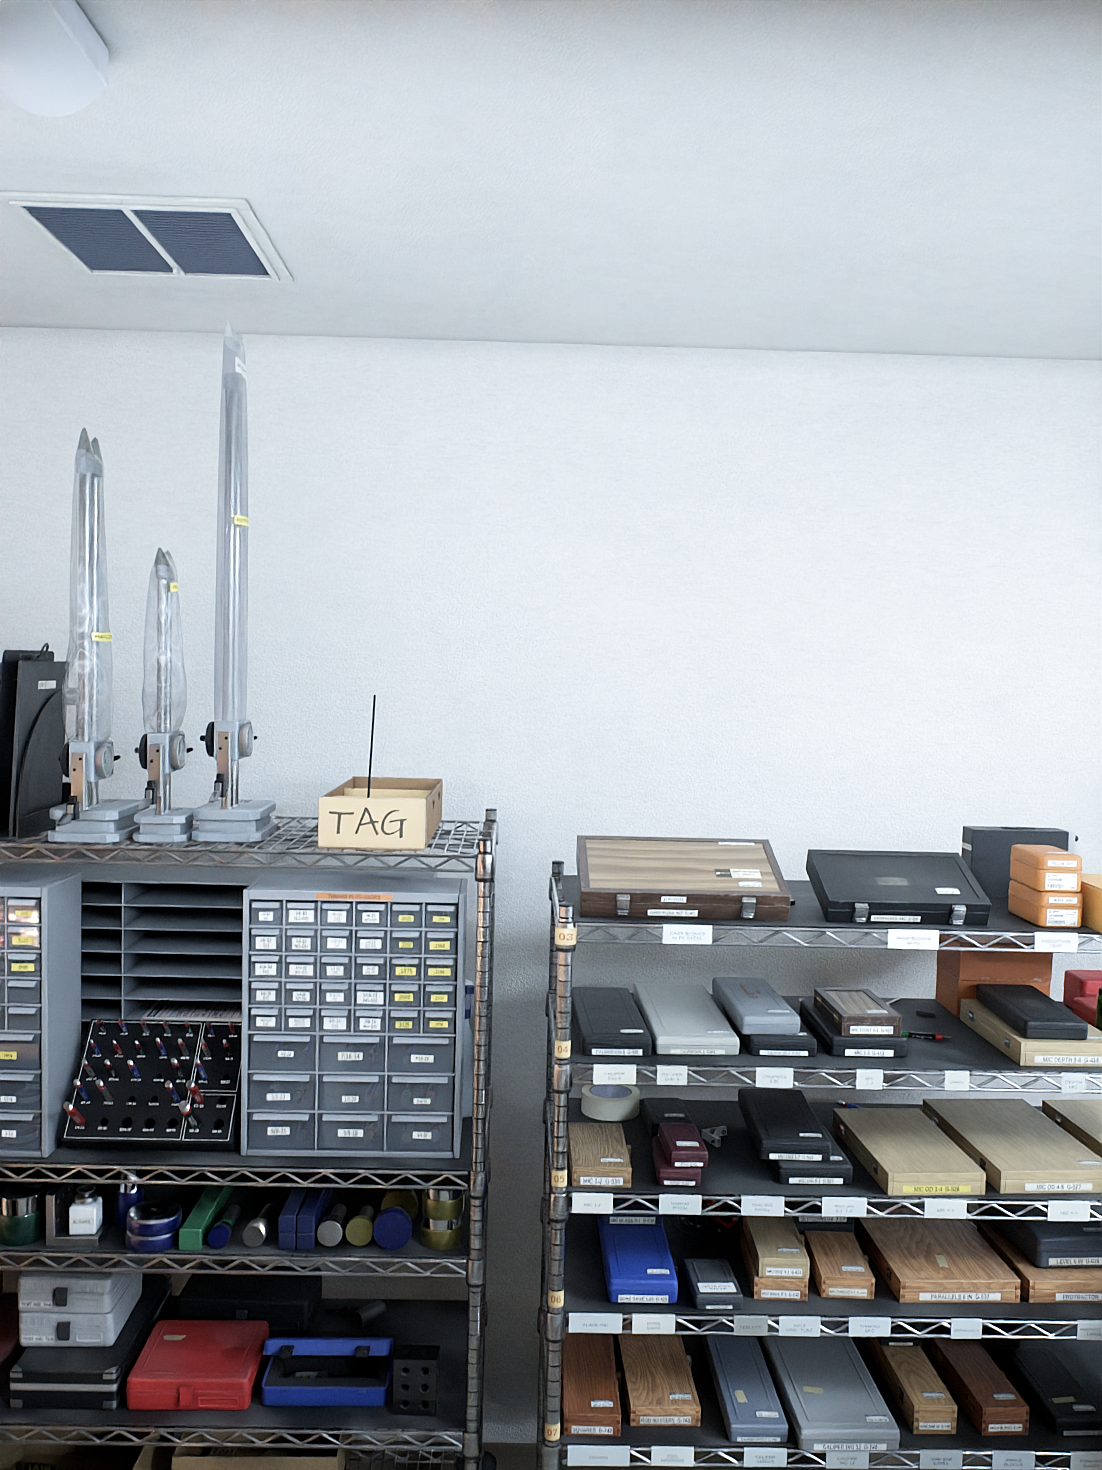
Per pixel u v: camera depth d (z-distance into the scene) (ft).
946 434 8.796
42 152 5.600
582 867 6.821
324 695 8.832
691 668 8.869
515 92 4.898
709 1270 6.976
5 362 8.643
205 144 5.470
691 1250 7.389
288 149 5.501
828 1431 6.684
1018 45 4.429
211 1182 6.965
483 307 7.867
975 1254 7.160
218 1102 7.233
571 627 8.834
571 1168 6.762
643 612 8.837
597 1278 7.021
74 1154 7.069
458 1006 7.095
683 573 8.824
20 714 6.919
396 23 4.390
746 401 8.755
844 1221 7.515
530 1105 9.050
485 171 5.692
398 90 4.906
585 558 8.805
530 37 4.464
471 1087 7.795
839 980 9.034
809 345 8.579
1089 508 8.848
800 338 8.405
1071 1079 6.601
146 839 7.010
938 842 8.982
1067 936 6.551
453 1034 7.108
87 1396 7.186
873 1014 6.820
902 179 5.659
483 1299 8.500
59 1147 7.164
